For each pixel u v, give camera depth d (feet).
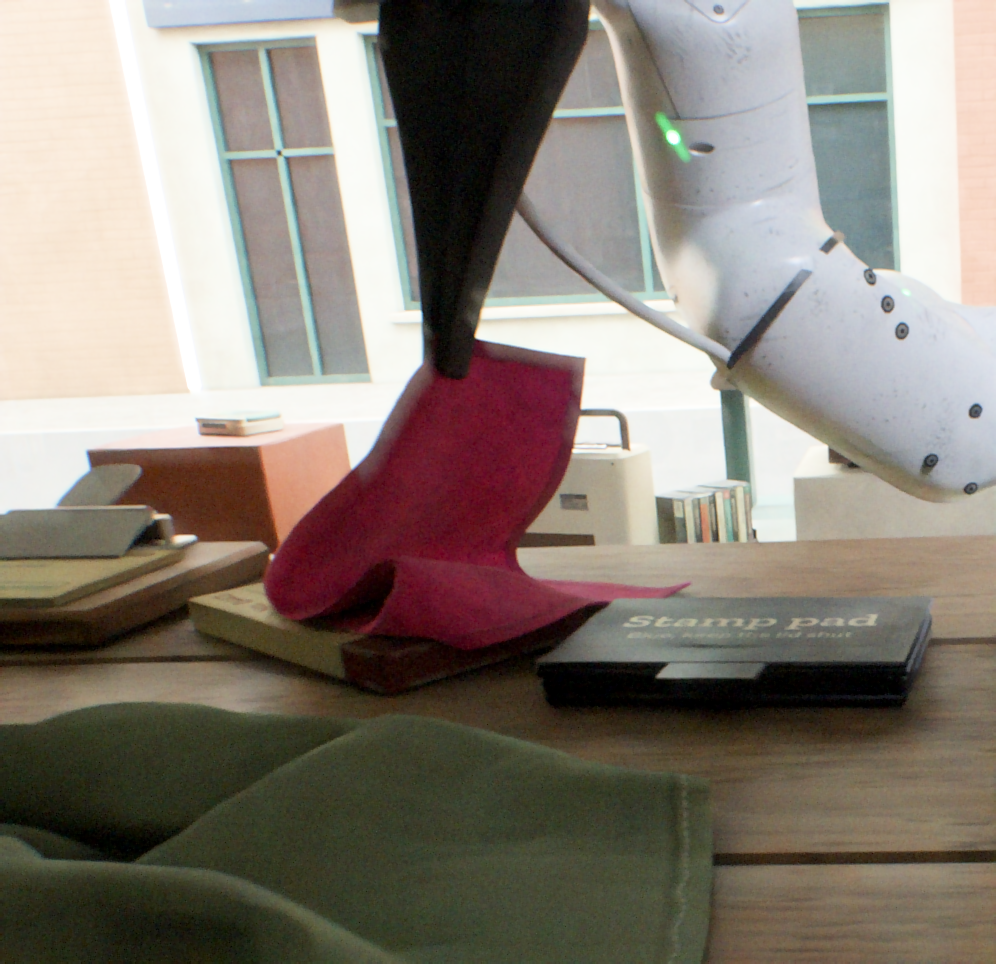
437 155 1.496
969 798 1.056
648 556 1.887
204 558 1.784
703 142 2.055
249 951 0.689
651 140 2.086
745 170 2.094
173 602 1.678
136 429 29.662
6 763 0.919
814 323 2.070
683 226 2.160
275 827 0.898
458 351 1.504
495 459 1.620
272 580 1.455
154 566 1.732
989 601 1.589
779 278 2.026
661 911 0.883
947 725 1.210
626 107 2.100
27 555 1.763
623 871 0.931
